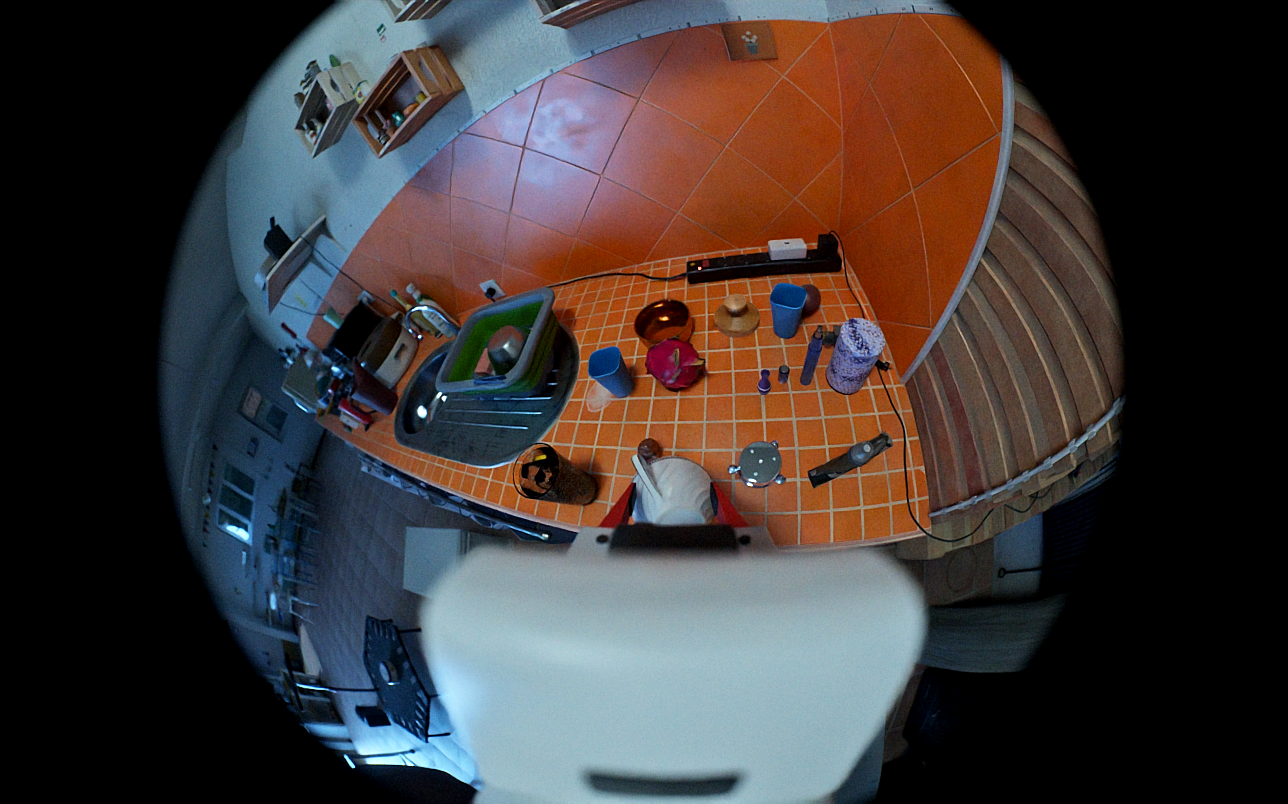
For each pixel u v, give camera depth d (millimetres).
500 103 408
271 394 2603
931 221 220
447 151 499
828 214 556
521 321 773
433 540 1105
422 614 1244
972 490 177
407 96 323
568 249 798
